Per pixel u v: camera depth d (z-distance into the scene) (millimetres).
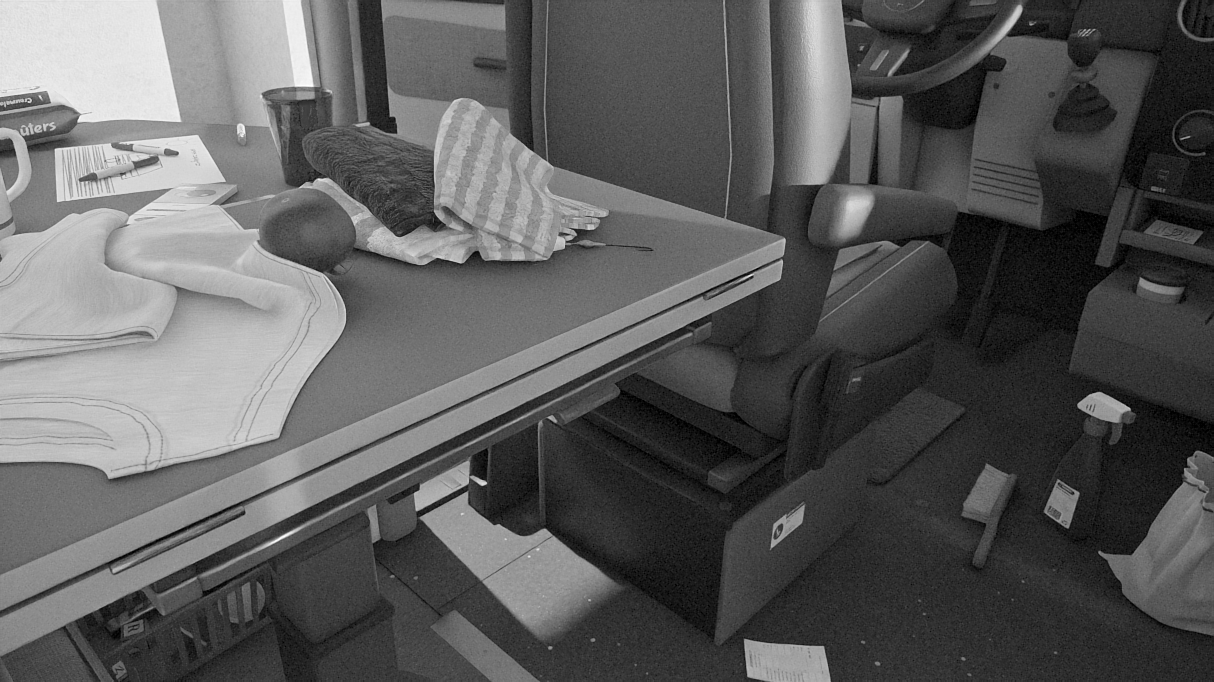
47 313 537
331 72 1112
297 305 535
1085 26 1466
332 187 682
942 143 1822
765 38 890
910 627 1327
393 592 1373
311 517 459
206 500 400
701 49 936
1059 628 1333
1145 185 1436
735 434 1193
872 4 1468
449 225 631
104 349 506
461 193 624
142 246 585
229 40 1190
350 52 1113
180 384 473
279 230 559
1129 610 1371
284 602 946
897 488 1643
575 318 564
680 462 1246
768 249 696
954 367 1998
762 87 910
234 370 488
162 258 584
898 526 1542
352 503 473
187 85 1196
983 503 1550
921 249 1330
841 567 1443
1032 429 1840
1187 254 1441
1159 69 1376
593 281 619
